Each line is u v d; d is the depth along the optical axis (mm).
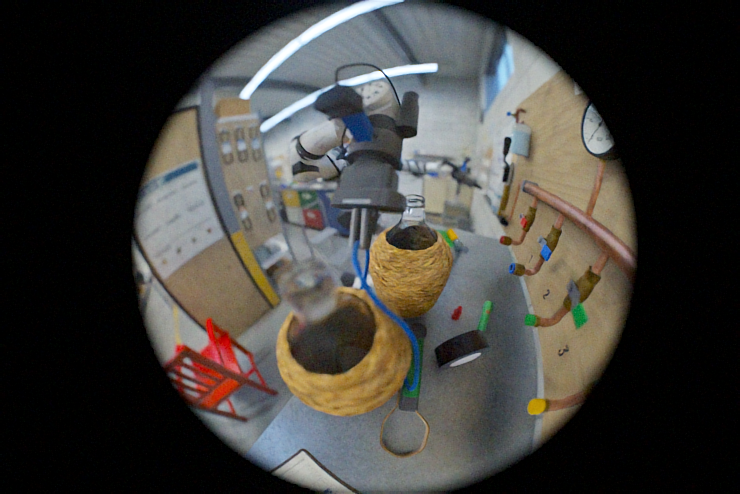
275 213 1265
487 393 228
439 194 3135
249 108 686
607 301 62
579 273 134
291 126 4200
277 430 147
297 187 2607
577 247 148
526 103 272
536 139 276
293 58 1064
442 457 119
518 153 354
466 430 164
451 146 2909
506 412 169
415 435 176
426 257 304
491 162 1317
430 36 836
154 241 287
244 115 649
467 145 2737
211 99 328
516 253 425
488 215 1367
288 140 4604
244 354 899
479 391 238
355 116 144
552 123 175
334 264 1710
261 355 944
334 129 232
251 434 335
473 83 1833
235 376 439
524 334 336
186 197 477
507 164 449
